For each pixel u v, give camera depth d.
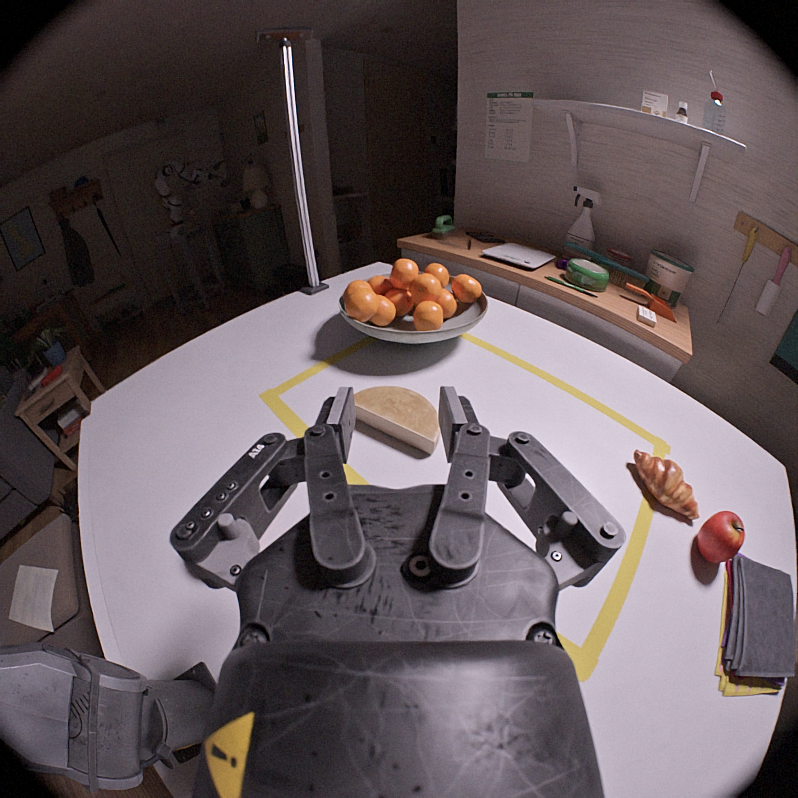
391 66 1.643
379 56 1.520
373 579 0.062
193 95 1.486
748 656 0.098
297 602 0.055
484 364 0.498
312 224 1.992
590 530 0.068
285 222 2.272
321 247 2.073
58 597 0.398
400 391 0.411
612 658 0.173
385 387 0.417
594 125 0.542
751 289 0.436
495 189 0.947
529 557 0.065
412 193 2.772
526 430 0.389
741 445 0.327
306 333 0.591
